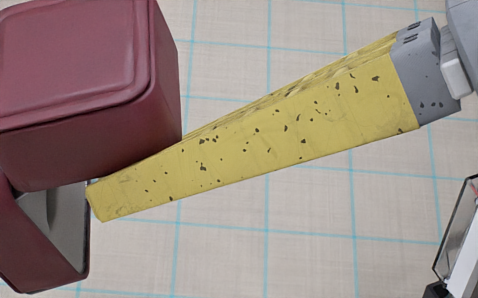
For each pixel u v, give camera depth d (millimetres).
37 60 379
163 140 372
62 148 369
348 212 656
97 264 618
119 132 365
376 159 684
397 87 323
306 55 737
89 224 445
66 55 376
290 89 376
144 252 625
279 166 347
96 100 359
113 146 370
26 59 380
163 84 371
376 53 355
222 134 352
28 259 411
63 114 359
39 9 395
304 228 645
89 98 361
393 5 776
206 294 611
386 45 356
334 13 765
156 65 368
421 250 642
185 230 638
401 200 665
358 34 754
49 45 382
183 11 754
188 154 359
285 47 740
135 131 366
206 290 613
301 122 340
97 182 376
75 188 444
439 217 659
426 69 321
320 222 649
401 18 768
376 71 325
